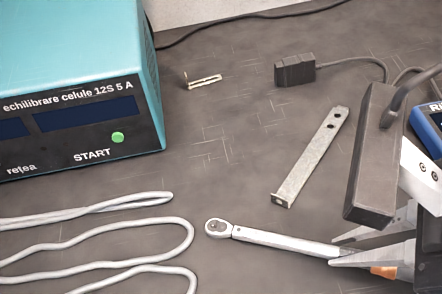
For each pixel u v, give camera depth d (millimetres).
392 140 352
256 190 611
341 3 874
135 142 648
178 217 589
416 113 629
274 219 577
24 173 658
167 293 529
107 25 629
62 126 604
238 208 595
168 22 902
